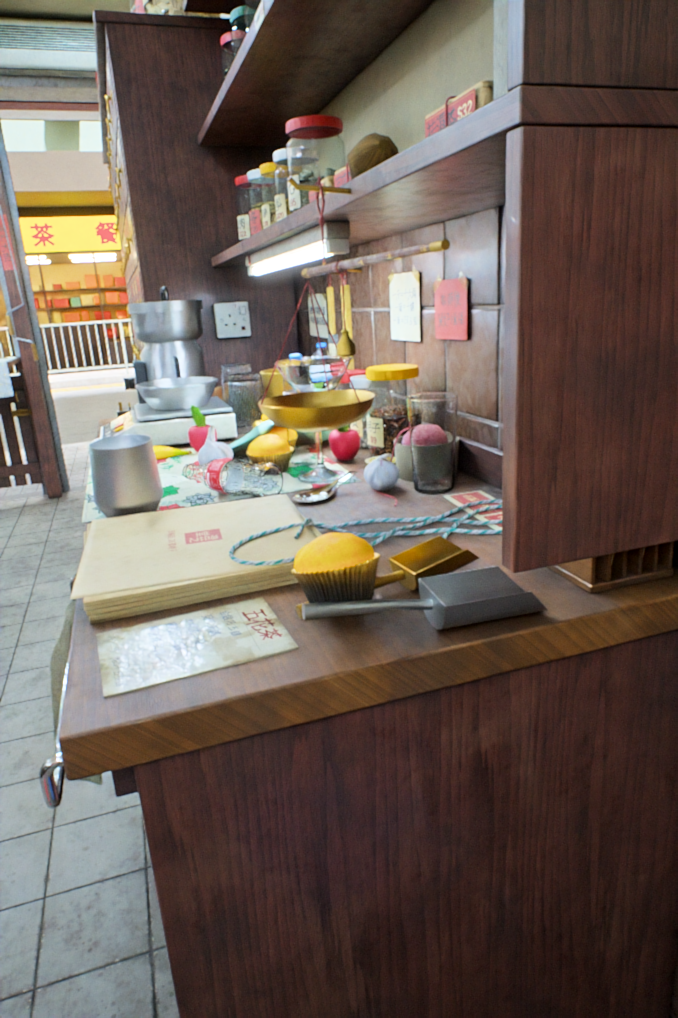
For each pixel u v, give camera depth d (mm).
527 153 425
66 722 445
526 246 442
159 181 1622
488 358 912
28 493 4462
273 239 1069
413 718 520
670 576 606
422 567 635
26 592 2849
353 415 788
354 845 535
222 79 1607
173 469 1125
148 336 1494
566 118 426
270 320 1793
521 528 501
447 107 620
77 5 3318
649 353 495
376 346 1300
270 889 520
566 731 576
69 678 499
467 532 738
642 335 489
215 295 1732
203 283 1715
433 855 565
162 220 1647
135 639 548
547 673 551
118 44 1523
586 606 559
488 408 932
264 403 849
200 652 521
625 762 610
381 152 747
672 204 468
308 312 1722
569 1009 682
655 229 469
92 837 1490
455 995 621
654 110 444
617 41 424
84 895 1343
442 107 634
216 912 509
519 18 406
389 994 593
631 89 435
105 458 810
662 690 600
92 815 1556
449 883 580
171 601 601
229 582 618
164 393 1296
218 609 593
